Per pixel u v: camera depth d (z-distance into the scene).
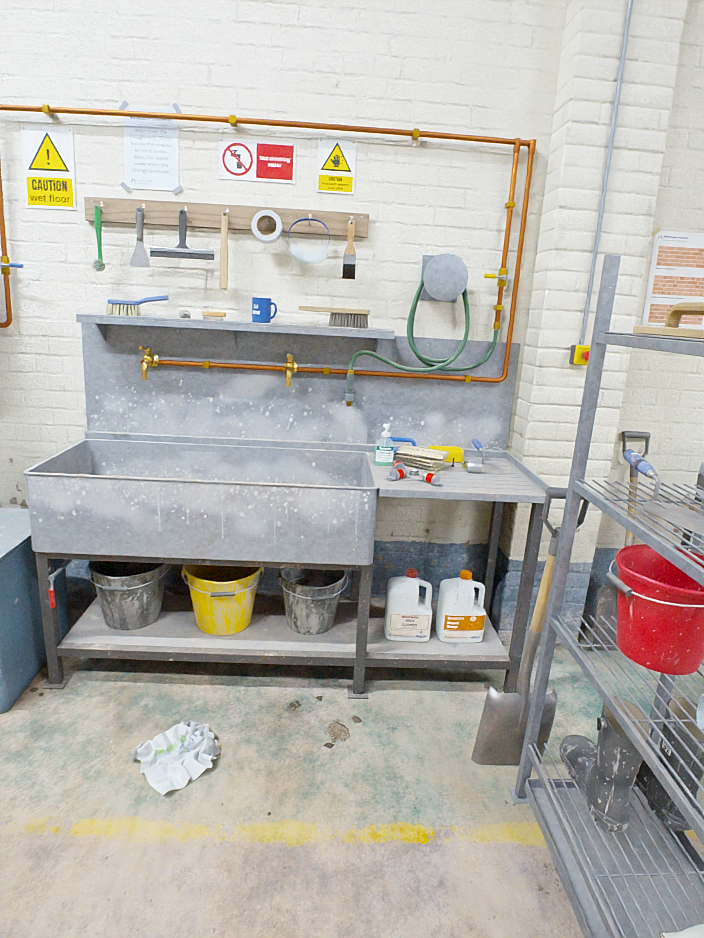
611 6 1.922
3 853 1.451
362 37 2.066
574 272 2.159
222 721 1.996
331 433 2.443
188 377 2.356
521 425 2.383
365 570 2.041
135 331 2.298
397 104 2.130
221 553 1.980
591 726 2.075
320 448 2.430
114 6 2.004
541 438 2.326
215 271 2.263
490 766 1.862
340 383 2.388
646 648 1.318
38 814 1.575
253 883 1.426
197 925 1.315
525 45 2.093
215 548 1.974
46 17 2.003
